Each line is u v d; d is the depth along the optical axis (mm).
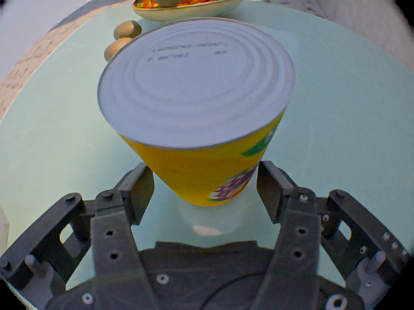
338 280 83
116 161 158
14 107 251
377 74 192
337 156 138
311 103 170
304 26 262
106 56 203
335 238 58
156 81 57
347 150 139
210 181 71
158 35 74
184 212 131
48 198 143
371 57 217
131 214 78
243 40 65
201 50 63
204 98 51
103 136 174
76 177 153
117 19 353
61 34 2915
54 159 167
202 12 210
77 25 2921
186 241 120
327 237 60
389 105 159
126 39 204
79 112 197
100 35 315
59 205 57
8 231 119
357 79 185
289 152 146
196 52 63
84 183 150
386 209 101
